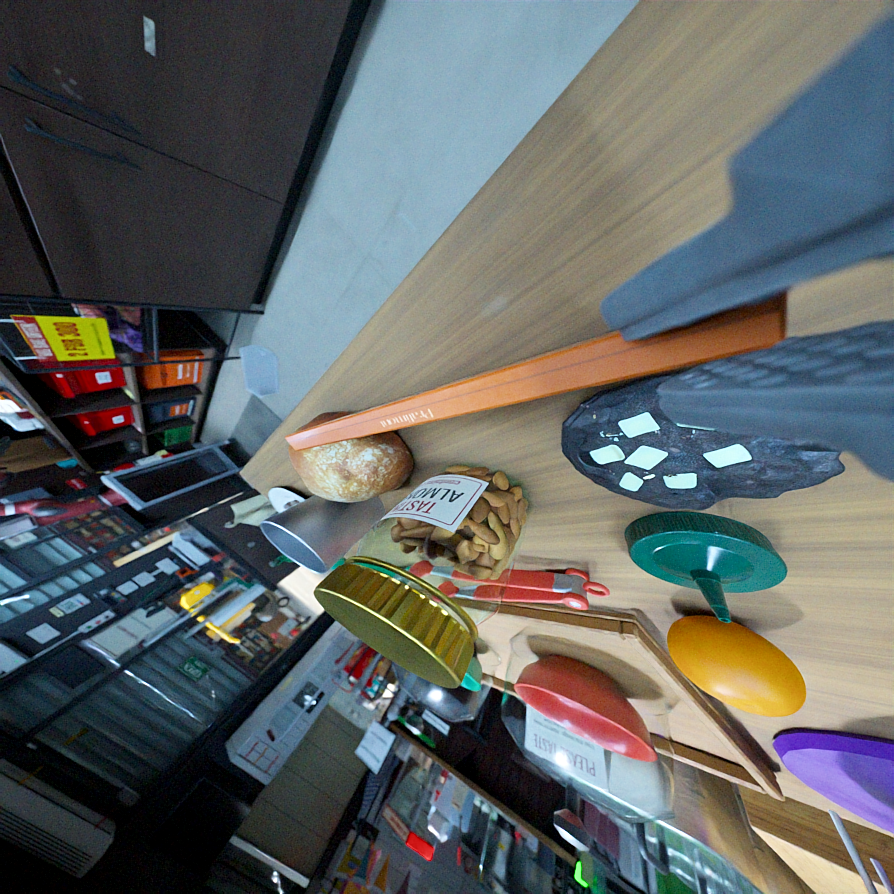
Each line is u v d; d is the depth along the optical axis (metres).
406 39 0.626
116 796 1.803
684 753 0.257
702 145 0.073
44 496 2.131
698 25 0.064
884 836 0.219
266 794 2.158
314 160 0.861
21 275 0.733
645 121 0.074
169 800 1.892
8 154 0.541
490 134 0.653
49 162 0.576
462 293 0.122
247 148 0.716
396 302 0.139
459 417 0.163
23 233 0.658
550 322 0.113
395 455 0.180
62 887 1.547
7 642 1.783
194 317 1.633
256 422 2.134
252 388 1.693
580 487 0.153
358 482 0.172
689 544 0.124
